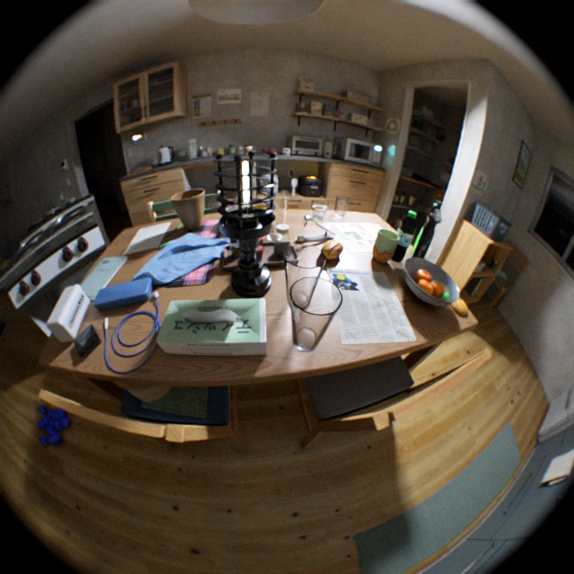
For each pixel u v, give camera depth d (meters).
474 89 0.412
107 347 0.362
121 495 0.410
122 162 2.451
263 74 1.302
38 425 0.393
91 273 0.561
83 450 0.499
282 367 0.379
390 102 1.369
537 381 0.709
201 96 1.371
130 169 1.736
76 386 0.772
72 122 0.913
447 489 0.454
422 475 0.574
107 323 0.406
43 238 0.530
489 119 0.486
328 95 1.414
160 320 0.441
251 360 0.386
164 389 0.525
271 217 0.407
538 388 0.651
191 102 1.395
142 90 0.930
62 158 1.144
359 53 0.932
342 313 0.487
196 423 0.503
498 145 0.613
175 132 1.606
